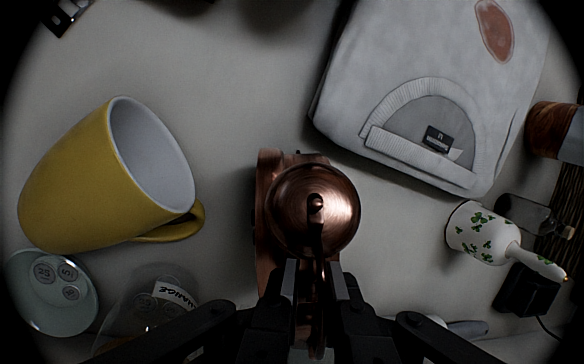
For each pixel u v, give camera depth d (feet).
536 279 1.268
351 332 0.258
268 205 0.424
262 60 0.737
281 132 0.808
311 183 0.420
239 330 0.276
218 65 0.711
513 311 1.274
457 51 0.773
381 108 0.755
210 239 0.845
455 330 1.171
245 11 0.689
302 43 0.751
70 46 0.598
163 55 0.668
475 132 0.869
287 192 0.418
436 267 1.152
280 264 0.486
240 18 0.691
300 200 0.414
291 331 0.334
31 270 0.699
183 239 0.822
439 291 1.207
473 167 0.922
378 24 0.693
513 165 1.114
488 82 0.842
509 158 1.095
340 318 0.289
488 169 0.956
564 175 1.211
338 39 0.736
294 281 0.361
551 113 0.957
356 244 0.999
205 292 0.893
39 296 0.726
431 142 0.832
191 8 0.653
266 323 0.266
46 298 0.734
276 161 0.550
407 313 0.291
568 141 0.887
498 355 1.329
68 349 0.722
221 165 0.789
